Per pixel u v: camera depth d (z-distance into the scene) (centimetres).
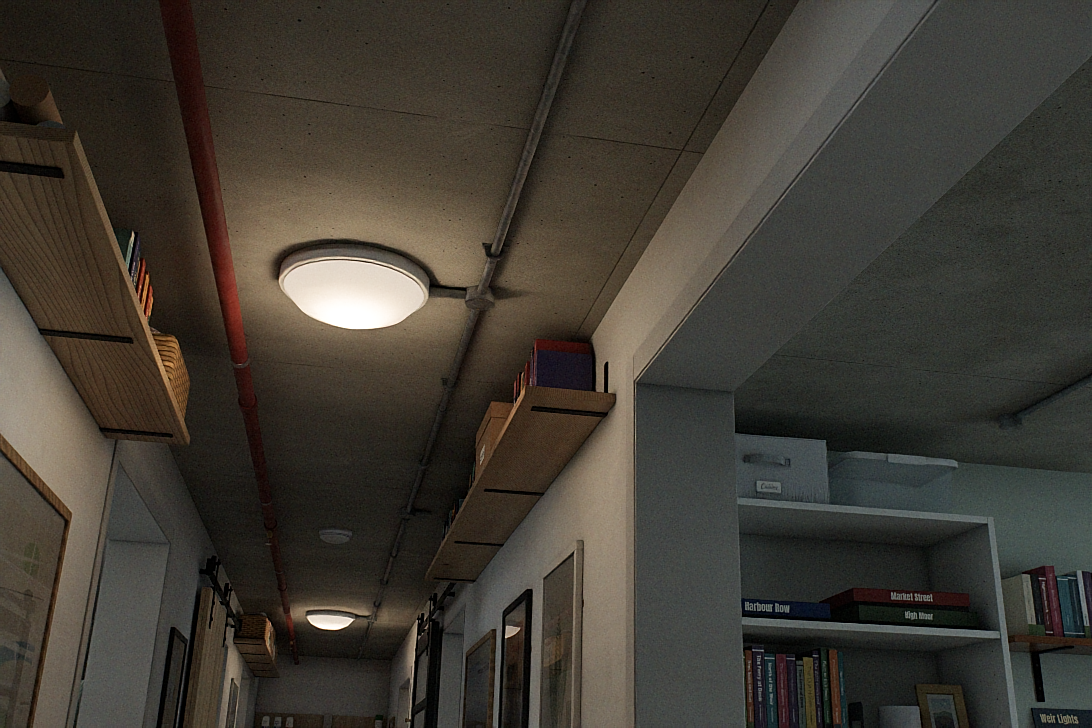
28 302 189.9
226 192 202.0
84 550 254.5
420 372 288.0
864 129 131.2
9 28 158.6
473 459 363.7
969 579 309.6
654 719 192.7
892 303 239.5
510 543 356.1
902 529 313.0
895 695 315.7
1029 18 111.5
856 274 167.8
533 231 213.1
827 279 169.8
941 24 112.8
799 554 325.5
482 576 417.0
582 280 233.1
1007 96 124.1
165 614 386.5
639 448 210.5
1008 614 327.2
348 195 201.9
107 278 179.8
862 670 316.5
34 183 151.3
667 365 206.1
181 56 150.7
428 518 446.7
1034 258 217.6
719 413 216.6
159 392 232.9
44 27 158.2
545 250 220.5
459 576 429.6
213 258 210.0
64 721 250.2
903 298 237.0
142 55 163.9
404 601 654.2
